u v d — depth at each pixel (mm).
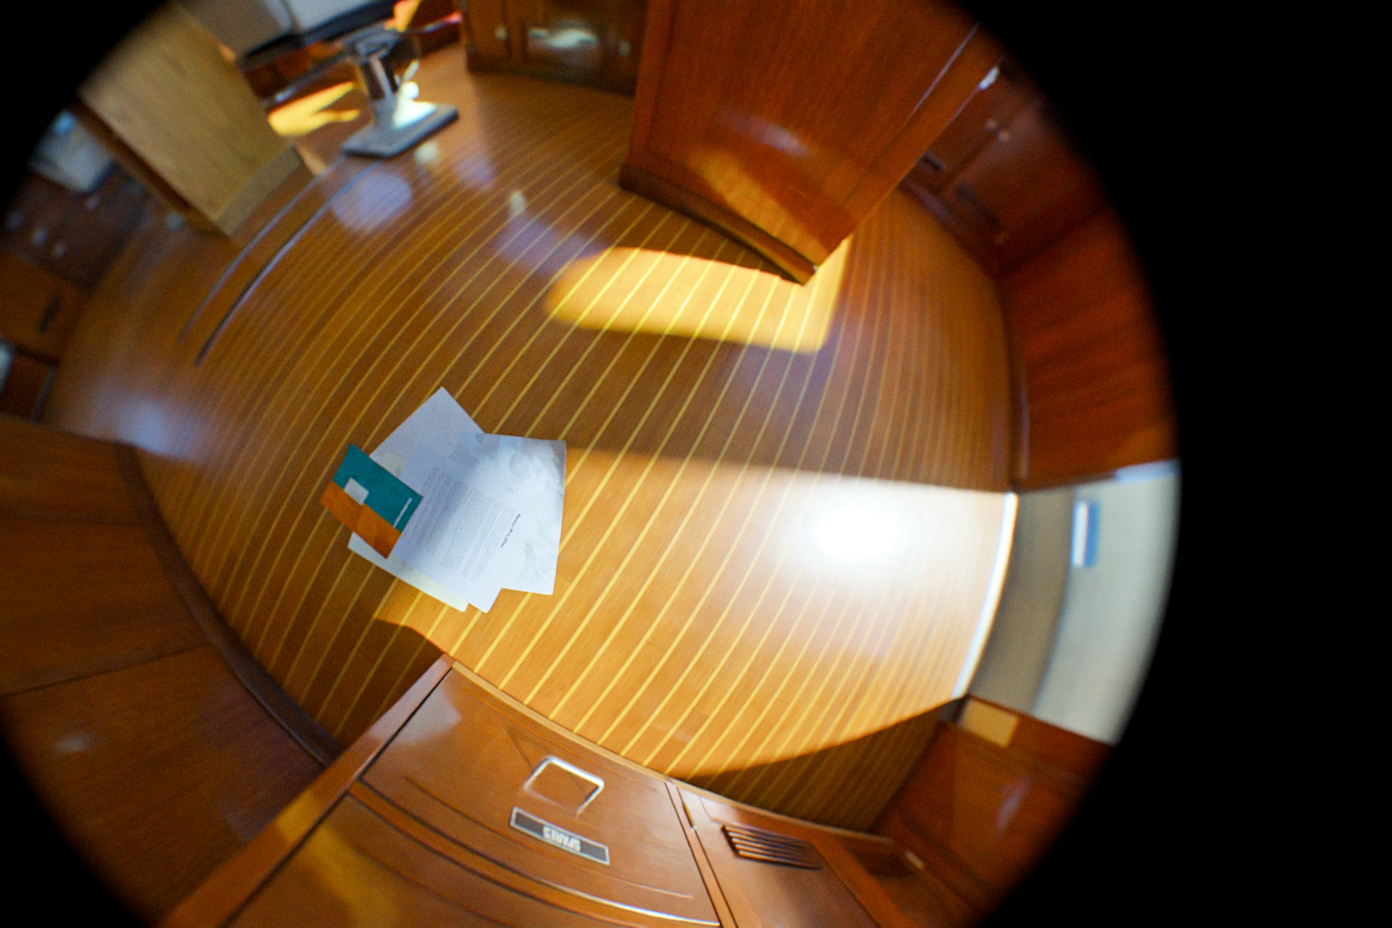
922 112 172
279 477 590
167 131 323
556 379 608
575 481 576
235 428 615
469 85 875
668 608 536
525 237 673
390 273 668
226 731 334
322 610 543
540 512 567
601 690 514
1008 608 476
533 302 639
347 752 191
